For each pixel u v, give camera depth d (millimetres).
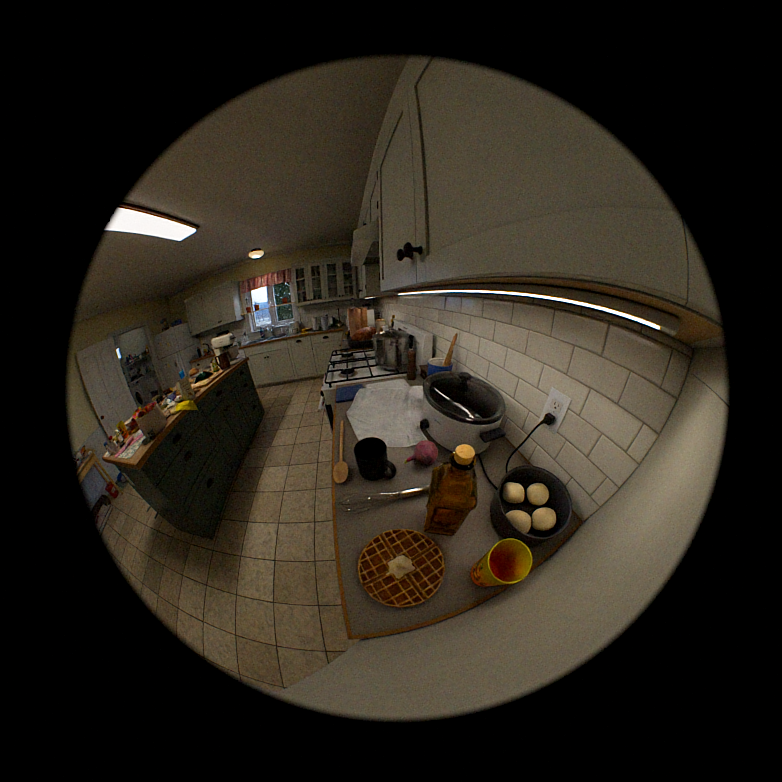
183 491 575
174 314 2045
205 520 663
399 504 410
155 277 886
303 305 2995
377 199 626
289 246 2400
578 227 62
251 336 3024
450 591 211
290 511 1111
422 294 1135
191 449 775
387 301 2171
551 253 97
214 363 1368
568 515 243
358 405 827
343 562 271
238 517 938
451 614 166
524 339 464
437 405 515
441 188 209
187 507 550
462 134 97
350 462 536
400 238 468
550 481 352
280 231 1707
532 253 116
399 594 206
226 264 2081
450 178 177
